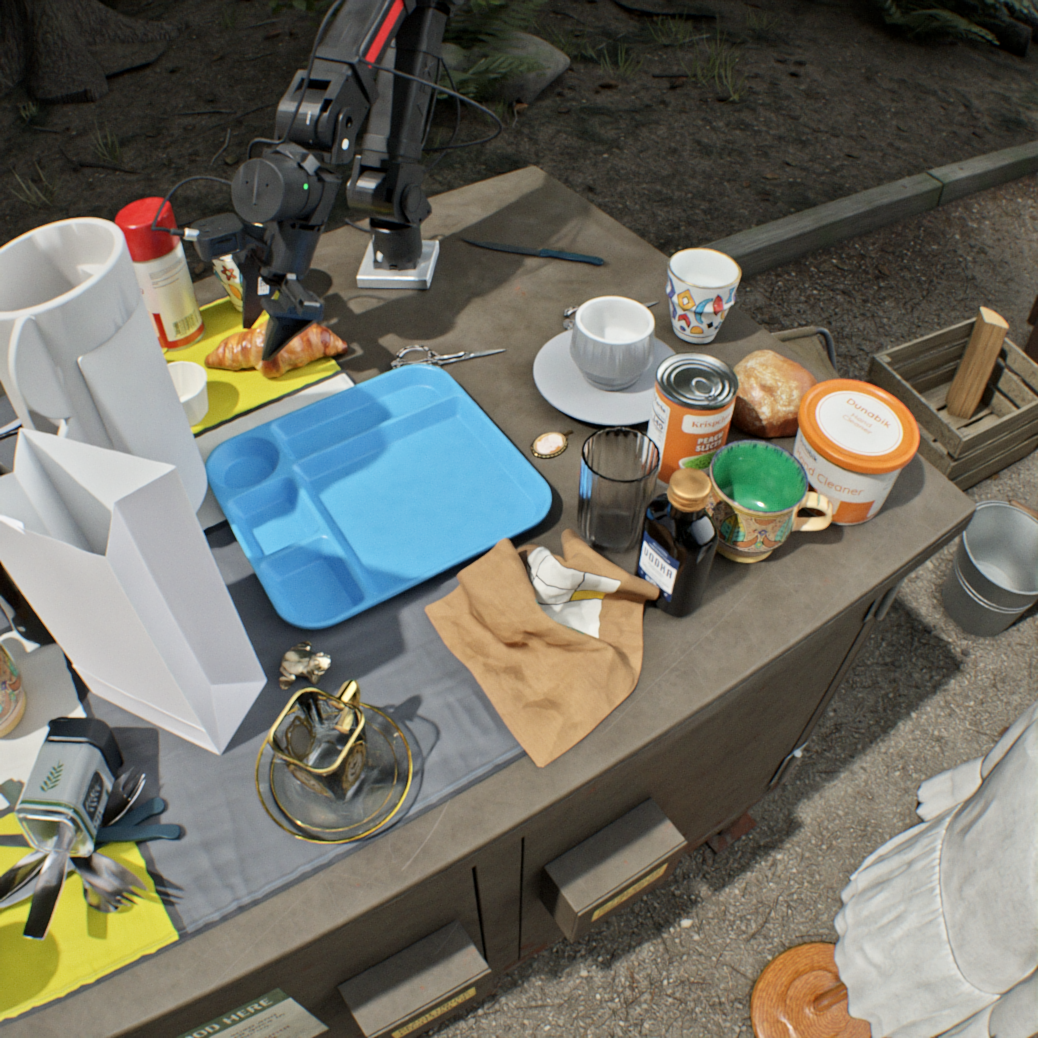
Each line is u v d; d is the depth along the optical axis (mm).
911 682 1752
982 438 1911
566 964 1418
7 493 529
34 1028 518
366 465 862
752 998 1349
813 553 787
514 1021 1355
